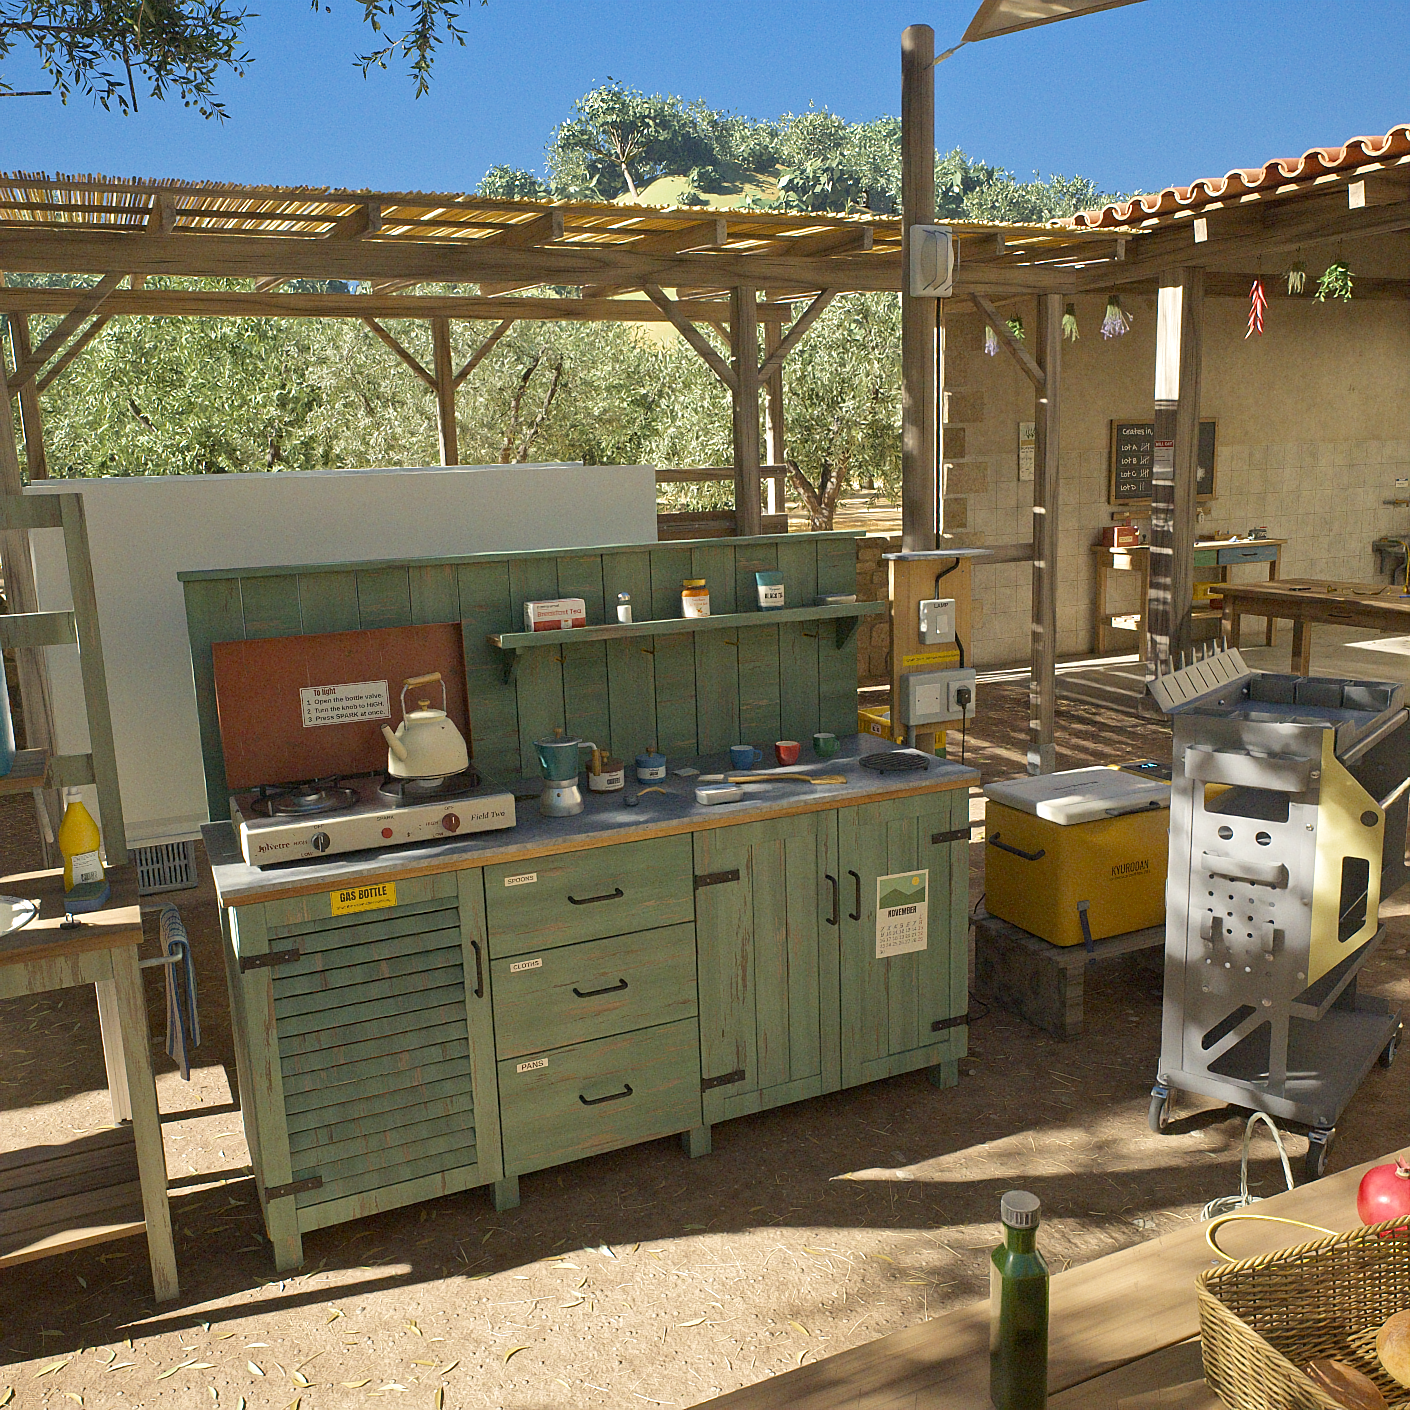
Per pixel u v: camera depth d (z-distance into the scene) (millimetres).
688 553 3364
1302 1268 1267
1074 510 10070
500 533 3484
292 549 3257
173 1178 3077
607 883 2833
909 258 3433
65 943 2408
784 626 3519
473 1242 2781
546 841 2741
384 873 2606
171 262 4541
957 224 5423
